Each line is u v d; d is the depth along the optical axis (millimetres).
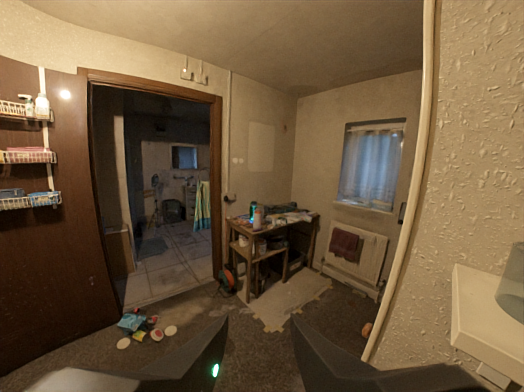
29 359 873
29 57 771
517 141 125
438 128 177
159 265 2234
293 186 2592
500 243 140
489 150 142
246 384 983
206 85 1548
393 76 1458
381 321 295
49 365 874
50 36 804
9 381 803
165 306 1576
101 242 1223
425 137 228
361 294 1854
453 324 104
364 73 1519
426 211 196
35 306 875
